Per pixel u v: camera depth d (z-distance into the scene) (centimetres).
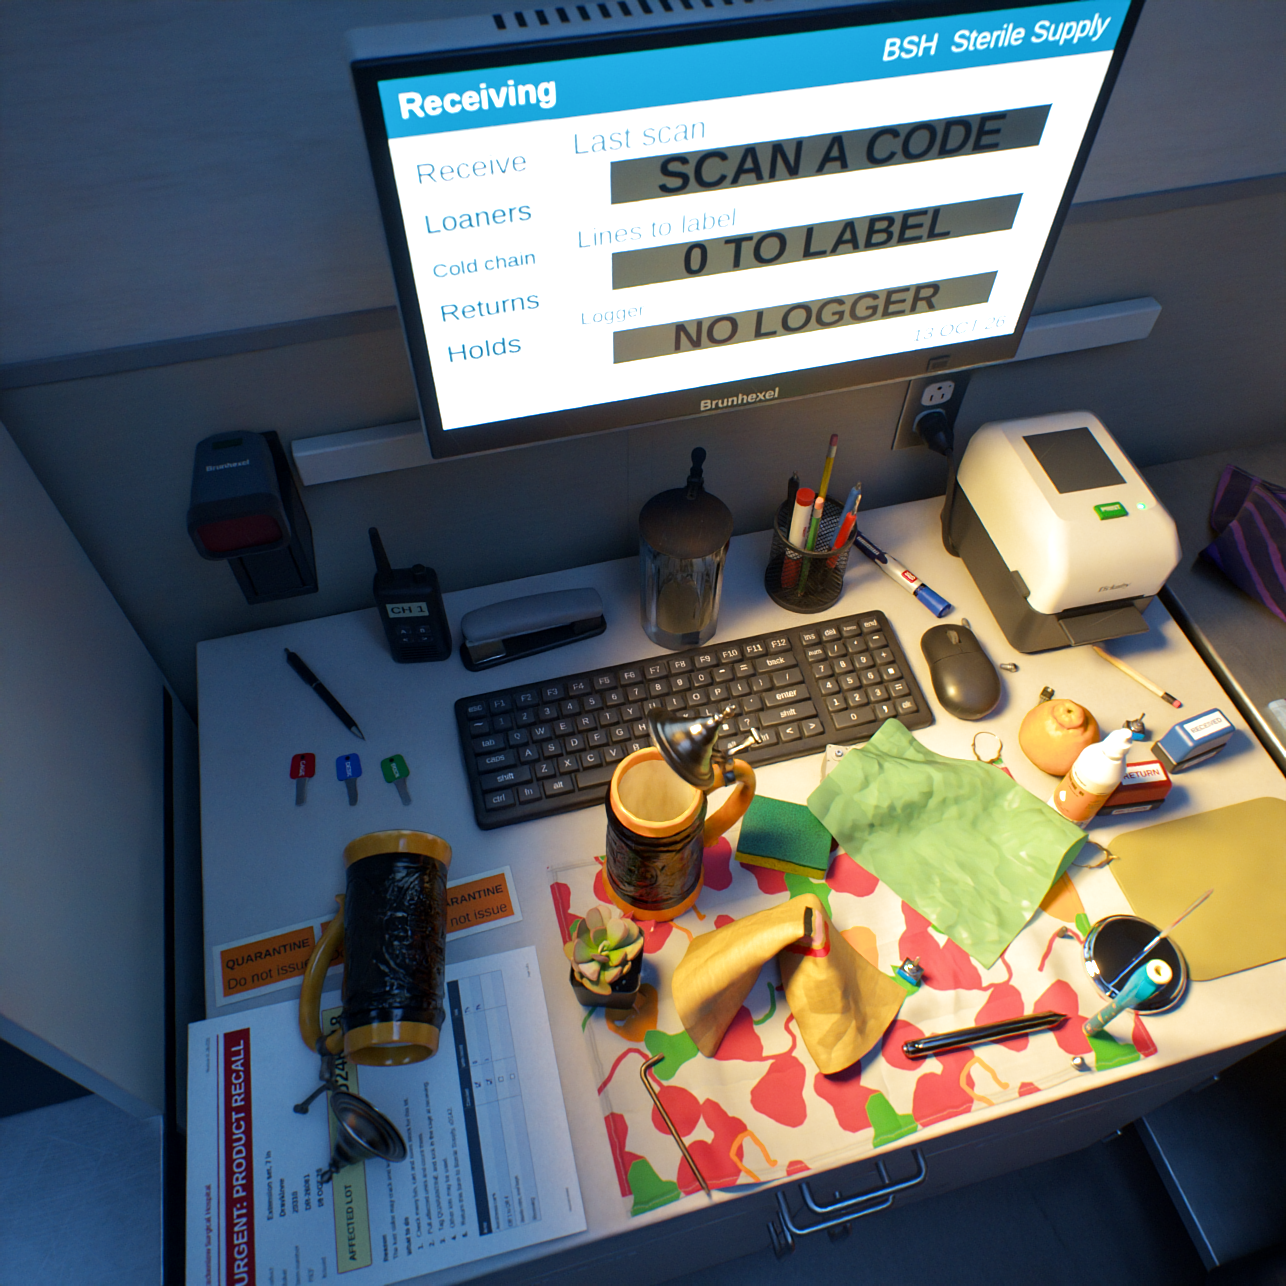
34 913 69.8
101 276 77.8
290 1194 77.8
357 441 94.0
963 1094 82.7
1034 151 72.6
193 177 74.0
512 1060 83.6
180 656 112.8
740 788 85.6
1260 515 118.5
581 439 103.4
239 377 87.6
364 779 98.2
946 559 115.2
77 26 65.0
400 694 103.8
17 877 68.4
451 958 88.4
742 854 92.4
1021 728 99.2
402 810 96.4
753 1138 80.3
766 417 107.7
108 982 79.3
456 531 108.9
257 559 92.8
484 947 89.0
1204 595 115.3
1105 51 68.0
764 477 115.0
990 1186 159.9
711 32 60.4
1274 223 105.1
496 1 70.2
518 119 61.4
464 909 90.8
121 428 88.5
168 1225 80.7
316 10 67.8
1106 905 92.1
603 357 76.9
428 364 73.3
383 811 96.3
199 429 90.6
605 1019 85.4
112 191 73.3
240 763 99.0
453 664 106.0
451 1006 86.1
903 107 67.4
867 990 85.1
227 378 87.4
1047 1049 84.8
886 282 78.3
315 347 87.3
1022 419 106.3
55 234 74.6
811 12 61.2
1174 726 97.5
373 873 84.0
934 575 113.8
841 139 67.9
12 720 72.5
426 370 73.7
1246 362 121.3
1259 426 132.1
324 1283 74.6
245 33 67.7
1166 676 106.5
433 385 74.9
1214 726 97.2
